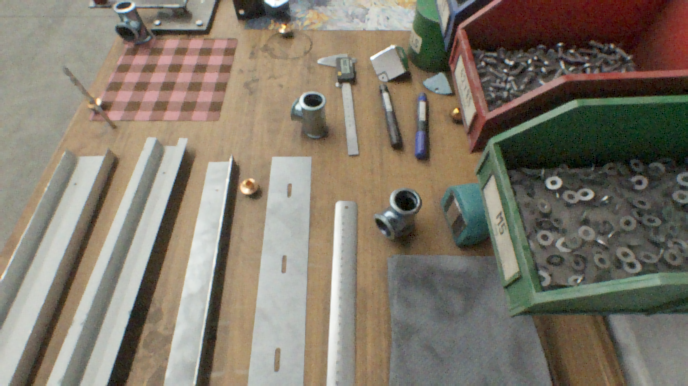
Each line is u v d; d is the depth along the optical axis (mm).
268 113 570
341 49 655
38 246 448
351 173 509
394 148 529
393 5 728
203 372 375
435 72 623
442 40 565
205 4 709
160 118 562
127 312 386
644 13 269
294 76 616
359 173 509
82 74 1922
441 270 413
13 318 402
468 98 267
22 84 1879
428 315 398
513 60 278
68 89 1861
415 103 583
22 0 2289
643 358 302
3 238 1415
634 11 268
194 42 663
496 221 219
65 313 406
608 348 315
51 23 2161
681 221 209
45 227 462
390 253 445
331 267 435
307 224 465
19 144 1666
